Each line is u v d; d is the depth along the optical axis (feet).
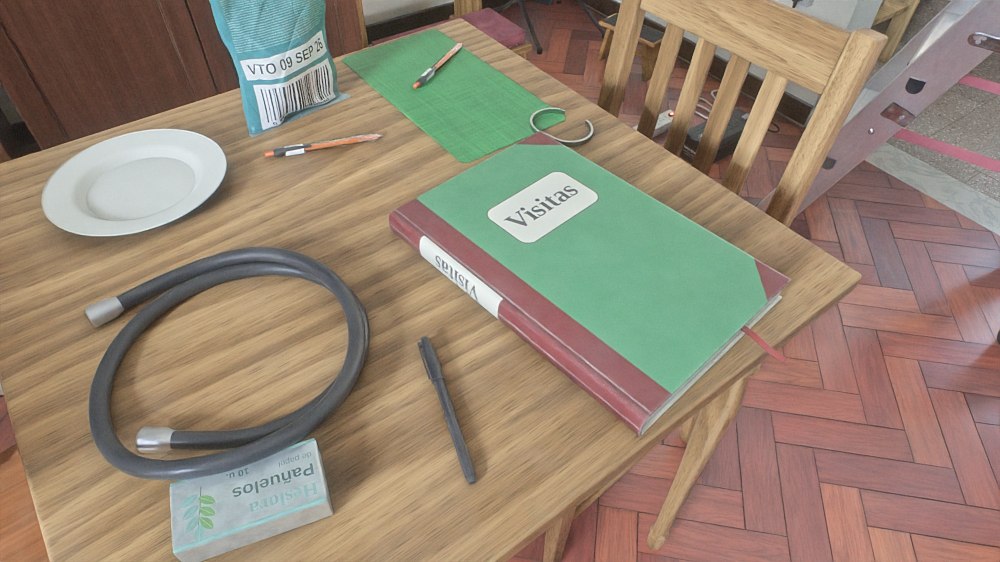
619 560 3.862
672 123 3.157
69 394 1.772
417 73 2.981
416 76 2.962
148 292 1.980
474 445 1.684
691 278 1.986
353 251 2.174
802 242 2.240
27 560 2.369
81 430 1.696
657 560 3.866
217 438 1.627
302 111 2.750
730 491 4.173
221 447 1.631
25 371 1.821
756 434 4.463
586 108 2.808
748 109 7.324
